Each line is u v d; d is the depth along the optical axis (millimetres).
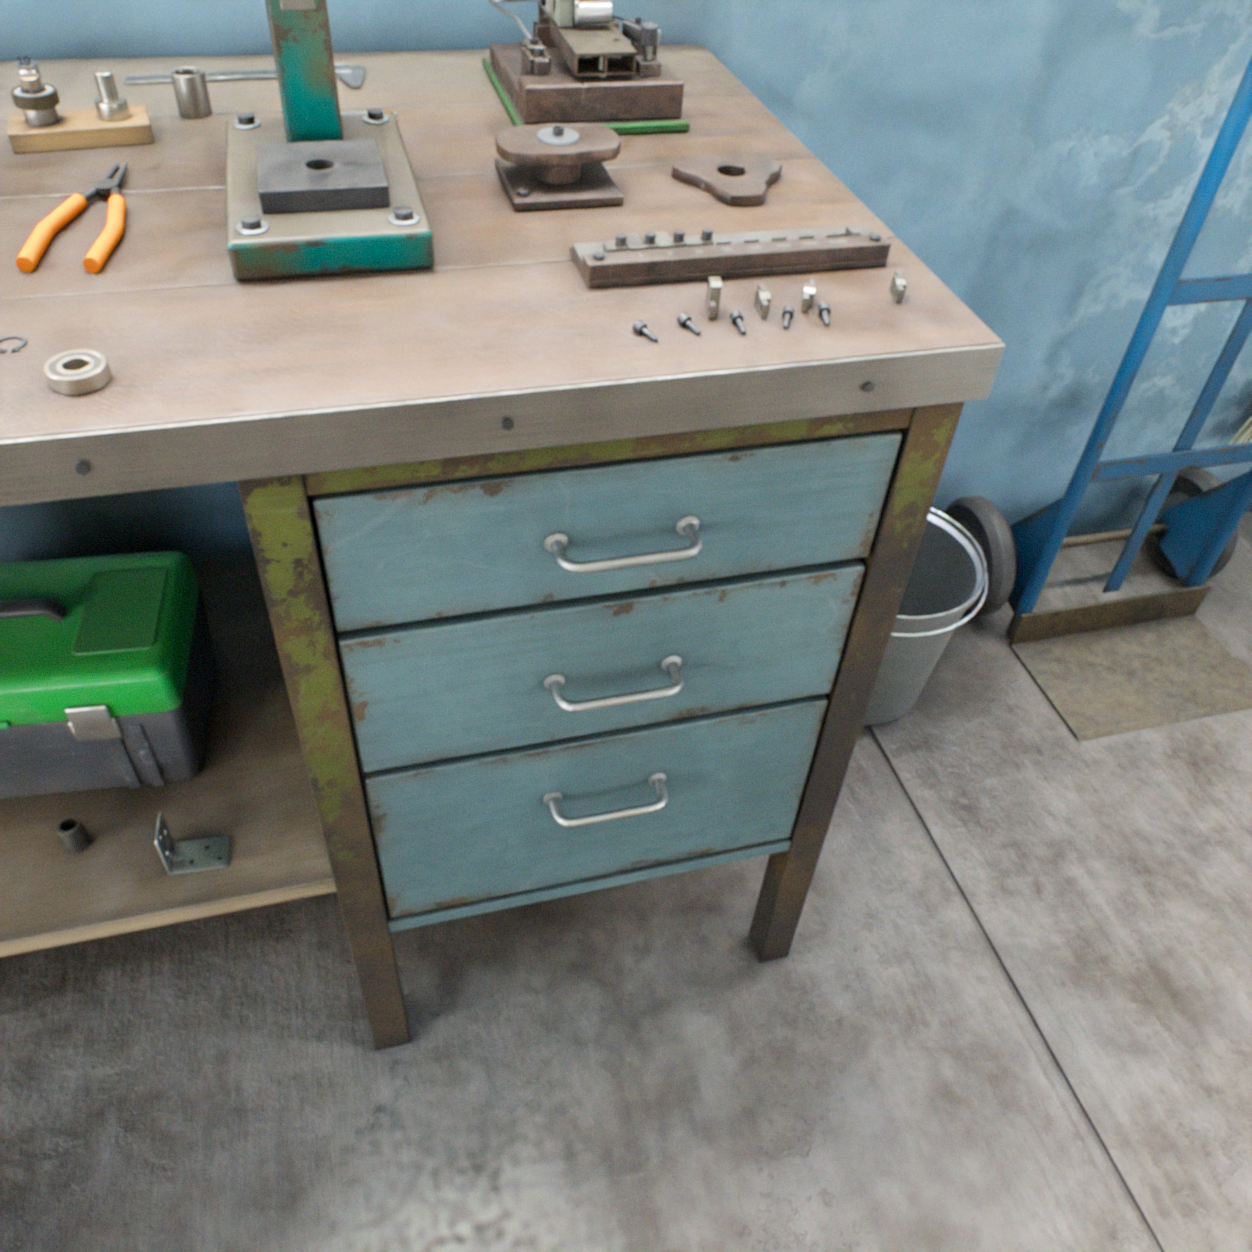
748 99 1076
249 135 860
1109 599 1865
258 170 772
